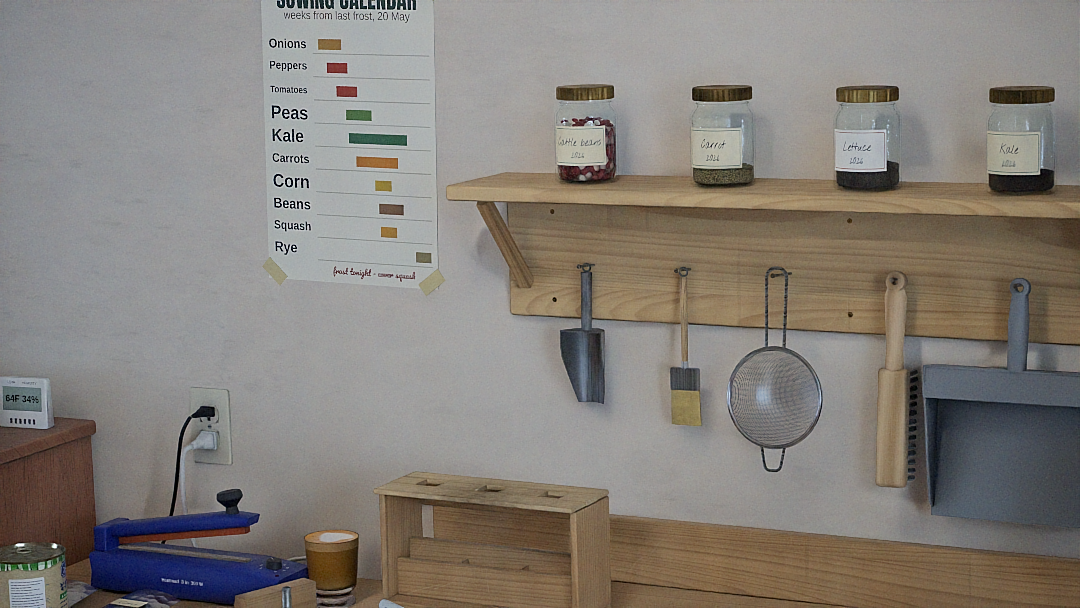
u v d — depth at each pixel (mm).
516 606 3007
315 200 3329
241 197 3387
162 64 3412
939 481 2929
